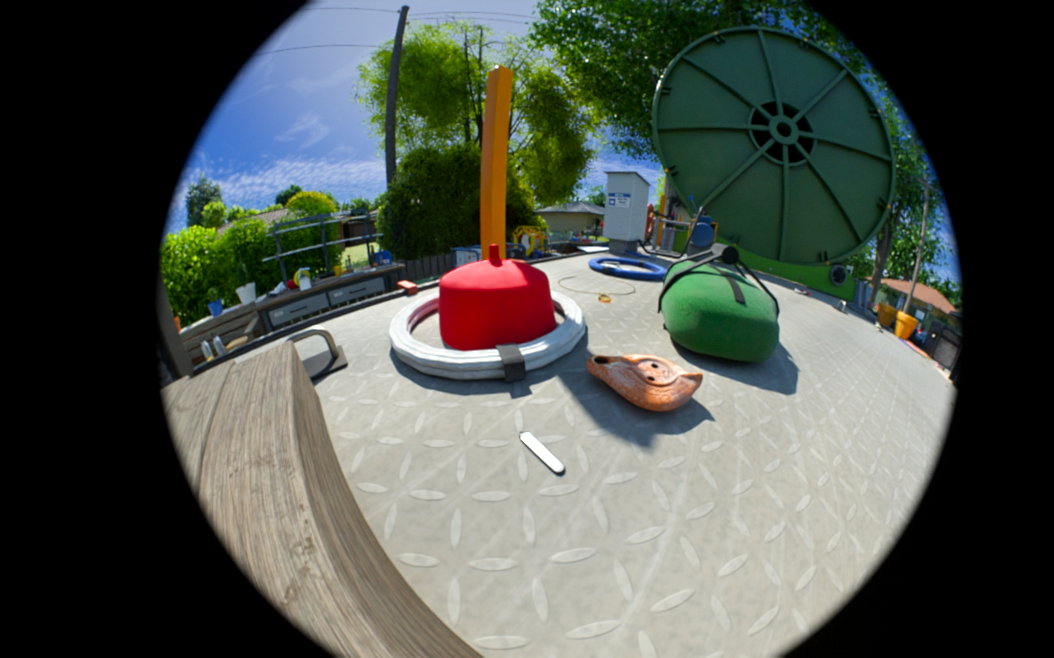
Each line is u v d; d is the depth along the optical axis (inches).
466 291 10.32
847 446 4.18
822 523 2.34
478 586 2.61
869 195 25.17
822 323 18.10
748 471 4.91
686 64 44.41
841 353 11.22
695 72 44.46
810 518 2.70
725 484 4.71
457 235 175.63
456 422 6.91
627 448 6.35
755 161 47.93
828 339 13.83
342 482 3.46
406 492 4.30
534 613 2.21
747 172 51.03
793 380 8.86
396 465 4.95
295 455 2.02
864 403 5.78
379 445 5.39
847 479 3.03
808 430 5.67
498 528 3.96
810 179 38.43
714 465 5.40
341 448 4.81
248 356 6.84
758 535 3.01
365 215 66.41
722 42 32.35
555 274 27.58
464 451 5.91
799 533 2.50
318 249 141.64
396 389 7.88
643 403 7.23
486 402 7.96
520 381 9.25
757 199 52.37
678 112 55.20
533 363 9.67
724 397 8.29
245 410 2.08
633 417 7.58
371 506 3.60
